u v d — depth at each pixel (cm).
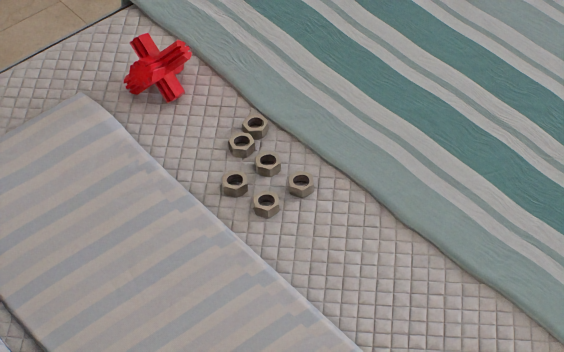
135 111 204.2
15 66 213.2
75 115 200.7
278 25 216.8
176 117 203.0
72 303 176.9
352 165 194.1
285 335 172.4
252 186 192.7
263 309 175.4
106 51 214.1
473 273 179.7
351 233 186.0
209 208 189.9
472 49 211.6
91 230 185.7
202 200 191.0
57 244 184.0
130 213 187.7
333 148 196.6
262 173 193.7
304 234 186.1
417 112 201.8
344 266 181.9
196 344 171.7
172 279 179.3
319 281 180.1
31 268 181.2
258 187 192.5
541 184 190.9
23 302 177.5
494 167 193.5
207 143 199.0
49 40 306.2
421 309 176.4
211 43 213.7
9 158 194.6
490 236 184.2
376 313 176.1
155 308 176.0
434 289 178.7
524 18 216.8
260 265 181.0
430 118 200.9
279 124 200.7
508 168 193.2
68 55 213.7
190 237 184.5
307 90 205.7
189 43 213.9
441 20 216.8
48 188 190.9
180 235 184.7
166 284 178.7
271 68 209.4
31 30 308.9
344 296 178.3
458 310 176.1
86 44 215.5
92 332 173.5
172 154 197.5
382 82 206.7
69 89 208.0
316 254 183.5
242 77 207.9
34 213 187.8
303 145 198.2
